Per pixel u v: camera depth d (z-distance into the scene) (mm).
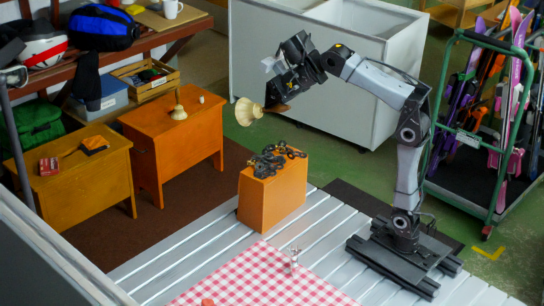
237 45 3871
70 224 2841
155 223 3118
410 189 1577
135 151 3126
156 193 3169
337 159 3638
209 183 3404
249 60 3867
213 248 1757
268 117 4005
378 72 1498
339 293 1631
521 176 3306
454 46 5001
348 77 1498
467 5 4875
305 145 3750
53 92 3438
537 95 3060
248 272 1683
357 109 3539
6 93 1187
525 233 3149
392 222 1637
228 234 1808
